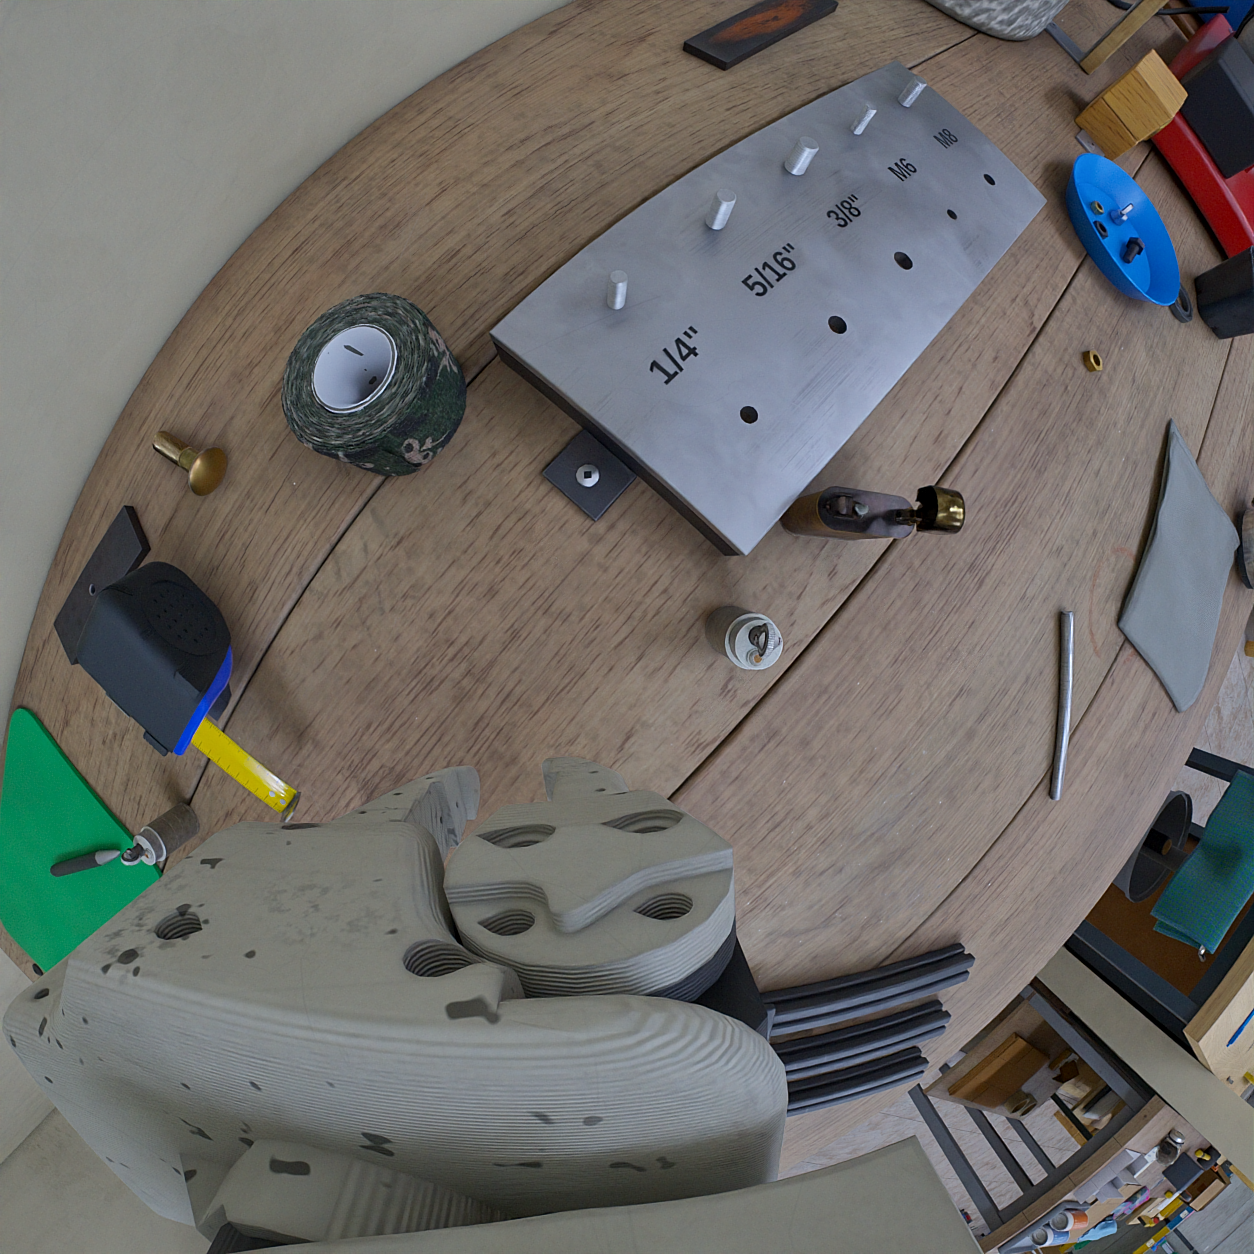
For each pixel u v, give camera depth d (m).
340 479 0.197
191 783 0.205
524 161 0.184
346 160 0.173
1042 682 0.236
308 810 0.212
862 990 0.231
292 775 0.210
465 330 0.194
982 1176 1.763
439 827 0.094
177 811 0.196
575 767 0.100
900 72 0.159
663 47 0.176
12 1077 0.314
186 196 0.125
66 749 0.194
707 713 0.221
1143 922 0.951
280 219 0.175
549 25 0.168
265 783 0.174
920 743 0.232
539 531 0.207
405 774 0.214
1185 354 0.225
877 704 0.228
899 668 0.227
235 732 0.205
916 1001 0.258
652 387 0.175
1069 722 0.233
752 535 0.184
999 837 0.247
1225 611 0.253
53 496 0.163
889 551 0.221
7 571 0.151
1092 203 0.199
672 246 0.169
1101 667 0.240
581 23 0.169
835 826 0.233
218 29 0.076
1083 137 0.194
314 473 0.196
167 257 0.141
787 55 0.181
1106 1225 0.633
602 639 0.214
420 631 0.208
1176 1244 1.262
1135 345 0.220
